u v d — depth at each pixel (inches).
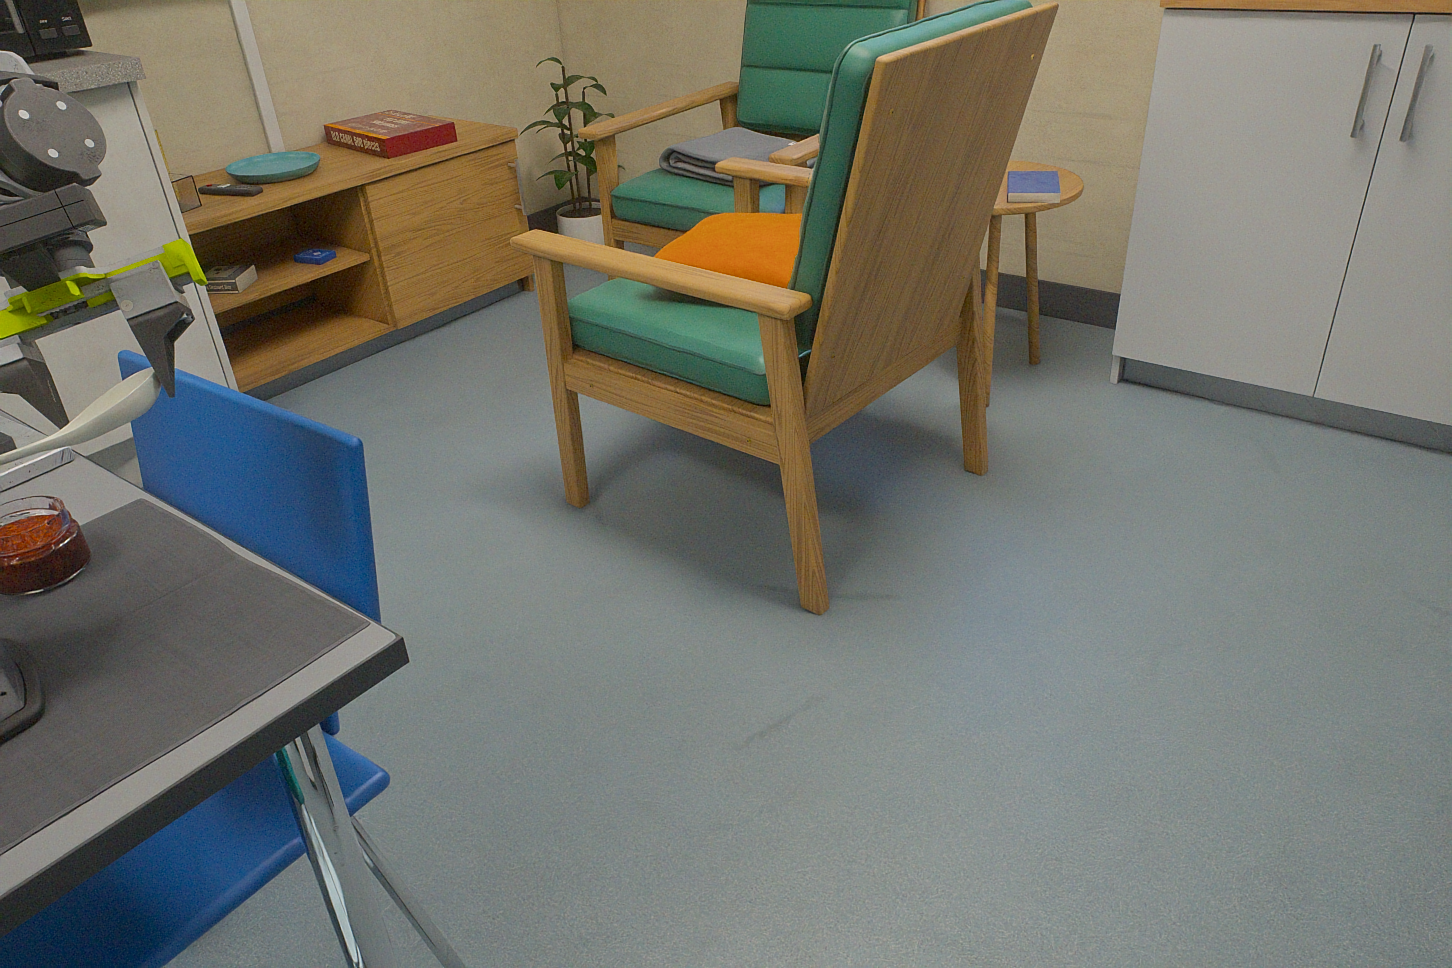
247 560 35.65
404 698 72.38
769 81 121.79
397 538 89.53
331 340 119.57
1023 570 80.70
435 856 60.82
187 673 30.77
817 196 64.40
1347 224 87.05
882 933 54.94
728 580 81.74
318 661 30.98
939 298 80.83
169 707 29.60
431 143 120.50
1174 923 54.58
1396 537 81.69
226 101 116.12
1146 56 104.01
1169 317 99.14
